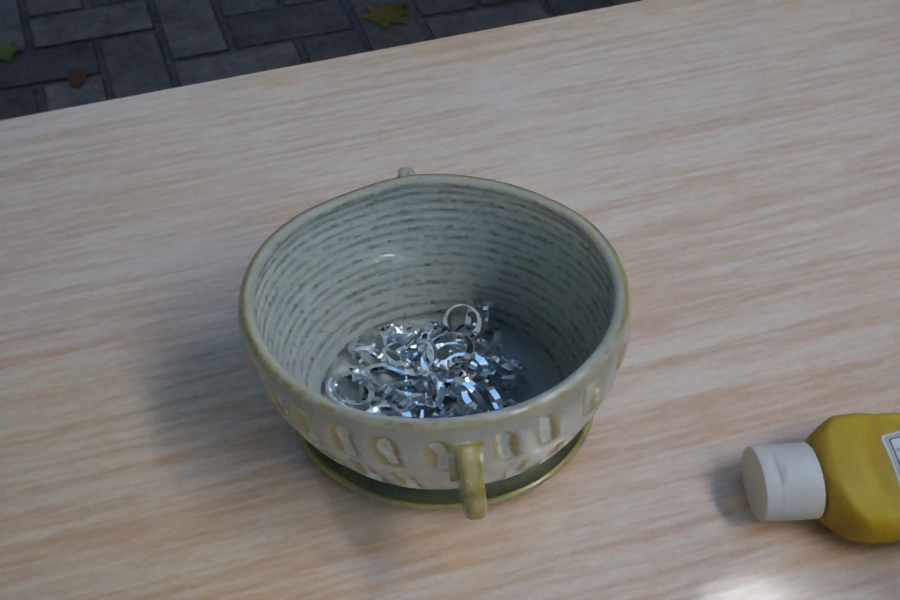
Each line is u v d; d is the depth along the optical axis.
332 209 0.434
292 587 0.459
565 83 0.653
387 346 0.508
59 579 0.463
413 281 0.506
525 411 0.369
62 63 1.743
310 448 0.483
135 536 0.475
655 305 0.548
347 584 0.459
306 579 0.461
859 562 0.461
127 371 0.529
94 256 0.575
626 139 0.623
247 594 0.457
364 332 0.516
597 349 0.384
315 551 0.469
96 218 0.592
